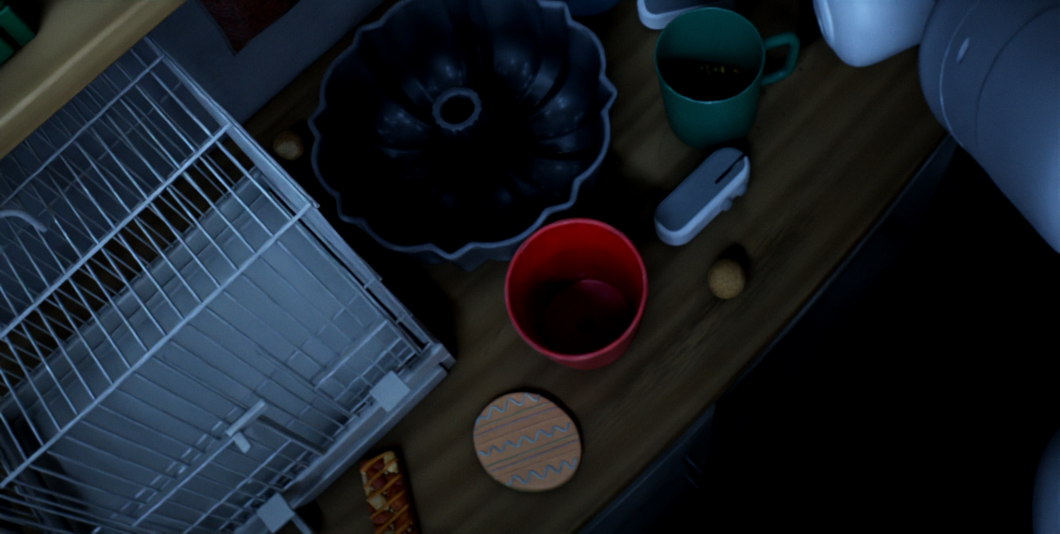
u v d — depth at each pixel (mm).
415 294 807
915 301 1312
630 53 851
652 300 716
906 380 1253
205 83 950
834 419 1274
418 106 914
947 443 1170
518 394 711
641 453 651
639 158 790
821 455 1253
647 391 677
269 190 909
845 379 1300
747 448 1312
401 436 738
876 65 736
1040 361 1164
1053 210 244
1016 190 270
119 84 889
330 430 758
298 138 923
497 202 814
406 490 705
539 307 734
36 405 868
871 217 671
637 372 689
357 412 714
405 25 889
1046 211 248
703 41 772
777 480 1263
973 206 1211
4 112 444
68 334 926
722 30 752
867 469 1208
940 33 346
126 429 832
